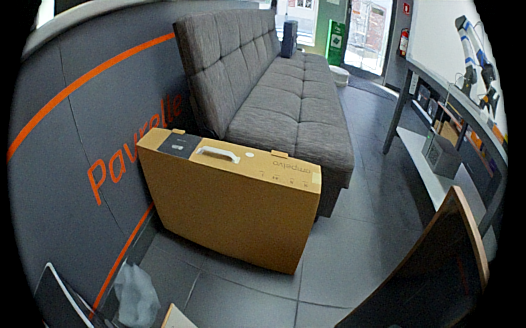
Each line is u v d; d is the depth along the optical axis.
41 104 0.231
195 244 0.865
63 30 0.224
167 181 0.684
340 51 2.833
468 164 1.065
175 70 0.841
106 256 0.531
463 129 1.058
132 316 0.564
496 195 0.244
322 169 0.737
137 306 0.602
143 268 0.733
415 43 0.982
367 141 1.599
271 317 0.653
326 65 1.697
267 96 1.014
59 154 0.321
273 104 0.947
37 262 0.204
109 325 0.337
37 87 0.204
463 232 0.142
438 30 0.829
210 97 0.730
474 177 0.945
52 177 0.298
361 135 1.664
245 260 0.820
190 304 0.662
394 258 0.802
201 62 0.671
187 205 0.723
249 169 0.579
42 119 0.243
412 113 2.348
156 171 0.675
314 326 0.620
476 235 0.114
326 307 0.674
